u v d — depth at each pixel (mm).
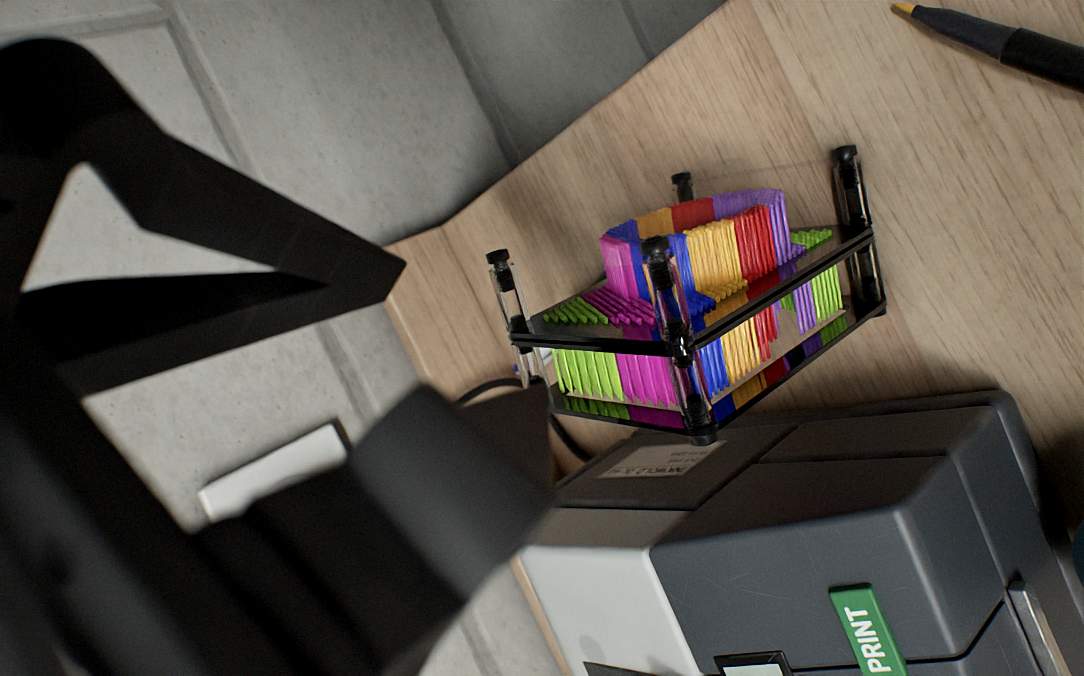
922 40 284
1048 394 297
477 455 81
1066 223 272
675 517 316
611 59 717
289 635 62
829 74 314
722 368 280
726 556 282
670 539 295
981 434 281
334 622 65
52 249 444
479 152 615
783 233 305
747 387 279
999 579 270
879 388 349
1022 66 254
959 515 264
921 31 283
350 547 72
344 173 550
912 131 298
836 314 351
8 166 94
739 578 282
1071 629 289
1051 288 283
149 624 58
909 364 334
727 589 285
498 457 82
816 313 316
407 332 524
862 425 324
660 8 770
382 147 571
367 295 162
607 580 319
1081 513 304
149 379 454
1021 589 268
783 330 375
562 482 423
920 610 254
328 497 76
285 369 495
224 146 510
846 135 318
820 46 312
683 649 301
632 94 389
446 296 545
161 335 130
